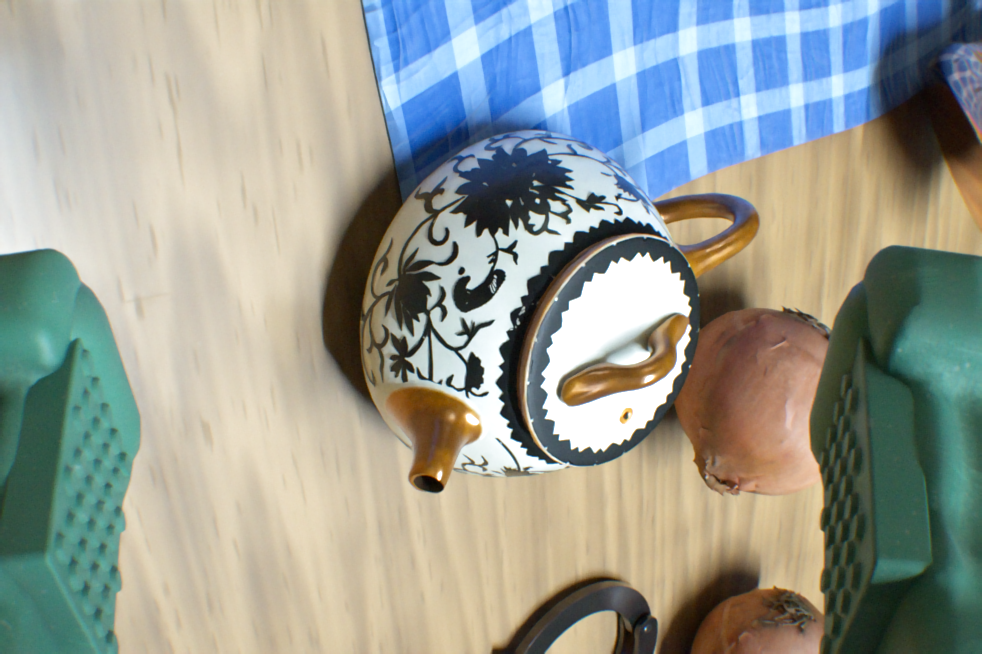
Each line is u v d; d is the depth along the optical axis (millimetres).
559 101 353
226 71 277
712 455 408
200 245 289
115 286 277
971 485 99
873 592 94
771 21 409
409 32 307
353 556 364
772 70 418
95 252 270
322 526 351
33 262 112
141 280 281
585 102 361
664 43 374
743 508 517
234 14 272
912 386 107
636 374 298
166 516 311
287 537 343
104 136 261
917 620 91
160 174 275
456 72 323
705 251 337
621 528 457
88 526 107
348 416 343
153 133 270
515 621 433
